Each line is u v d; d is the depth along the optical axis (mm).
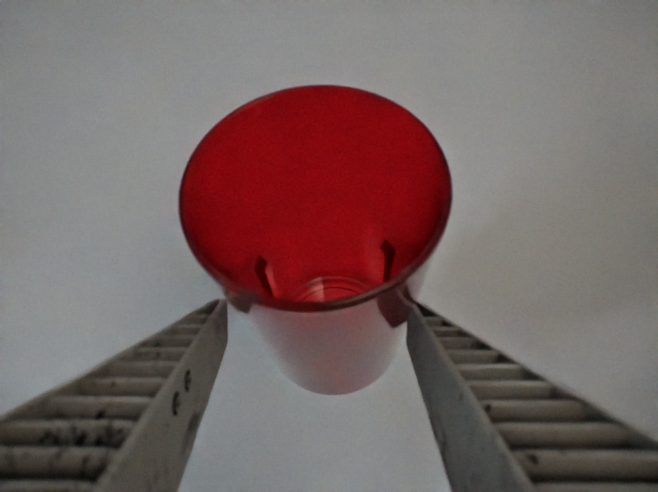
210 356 144
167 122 312
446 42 319
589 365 304
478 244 309
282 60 316
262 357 301
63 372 298
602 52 320
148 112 312
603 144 315
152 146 310
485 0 322
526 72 318
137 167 309
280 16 319
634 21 322
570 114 316
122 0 318
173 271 304
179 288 304
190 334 142
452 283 306
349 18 319
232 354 301
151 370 116
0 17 316
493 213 310
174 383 108
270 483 295
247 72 315
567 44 320
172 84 314
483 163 313
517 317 305
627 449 92
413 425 299
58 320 301
